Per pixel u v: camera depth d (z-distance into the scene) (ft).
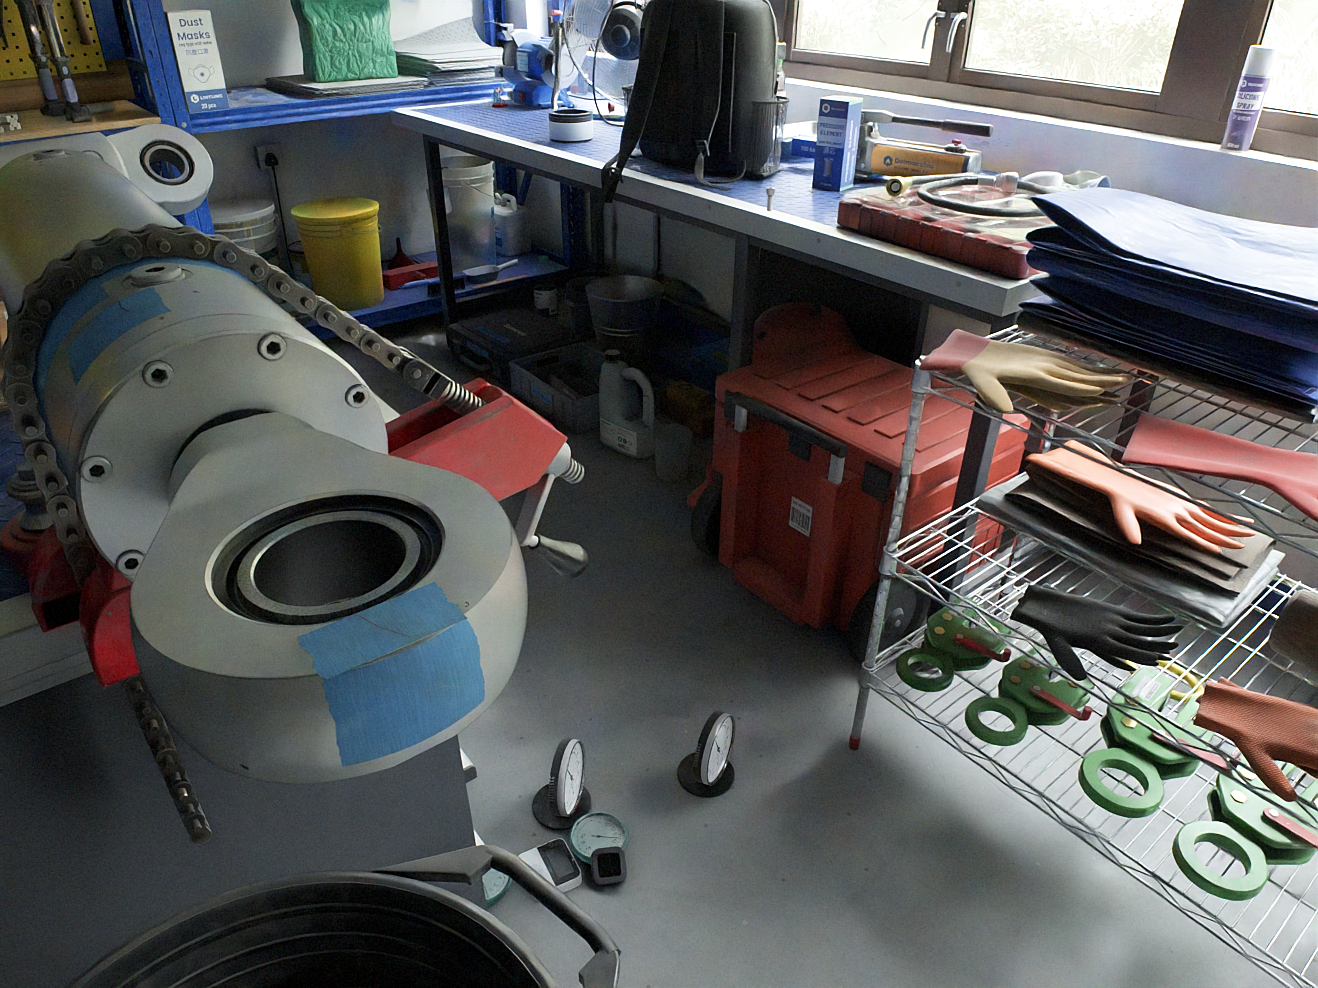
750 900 4.629
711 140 6.639
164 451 1.375
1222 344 3.758
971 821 5.057
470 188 11.525
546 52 9.410
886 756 5.477
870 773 5.362
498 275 12.119
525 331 10.506
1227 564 4.231
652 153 7.031
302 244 10.610
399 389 10.030
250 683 0.947
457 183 11.441
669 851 4.887
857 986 4.228
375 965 2.322
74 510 1.780
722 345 9.855
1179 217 4.088
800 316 7.873
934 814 5.100
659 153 6.983
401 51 10.947
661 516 7.804
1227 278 3.549
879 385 6.277
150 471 1.374
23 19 8.281
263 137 11.060
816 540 5.799
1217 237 3.940
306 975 2.321
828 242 5.393
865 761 5.443
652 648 6.327
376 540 1.254
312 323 10.544
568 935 4.453
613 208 11.659
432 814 3.204
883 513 5.592
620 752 5.499
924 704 5.861
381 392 9.960
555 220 12.886
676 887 4.694
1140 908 4.566
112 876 2.463
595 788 5.258
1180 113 6.271
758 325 8.055
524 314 11.000
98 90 9.536
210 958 2.193
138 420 1.330
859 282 8.672
